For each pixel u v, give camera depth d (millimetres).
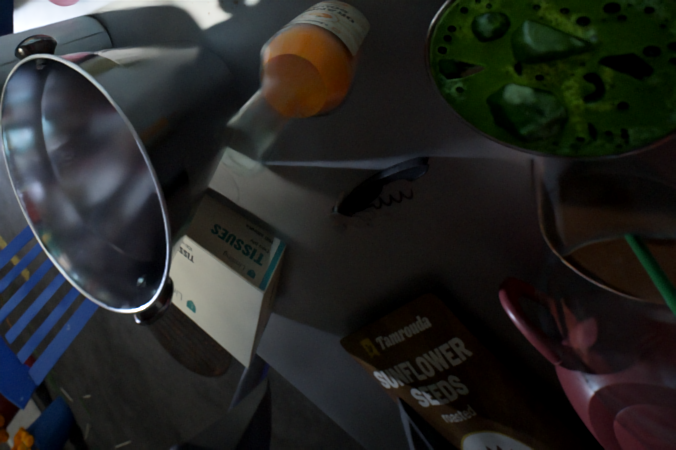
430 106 288
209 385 1592
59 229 326
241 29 380
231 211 427
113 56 281
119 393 2090
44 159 350
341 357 376
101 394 2229
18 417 2859
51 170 351
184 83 292
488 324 290
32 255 1053
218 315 381
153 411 1904
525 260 268
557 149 172
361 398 371
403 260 321
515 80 175
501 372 276
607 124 160
